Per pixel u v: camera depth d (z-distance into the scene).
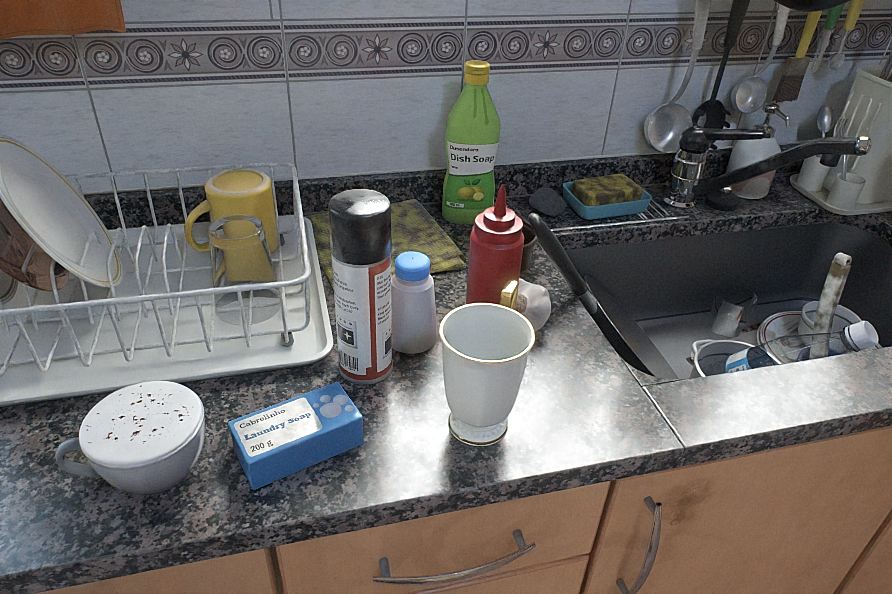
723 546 0.838
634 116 1.079
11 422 0.644
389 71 0.935
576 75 1.011
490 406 0.604
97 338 0.714
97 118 0.874
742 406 0.706
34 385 0.681
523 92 1.005
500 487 0.613
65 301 0.798
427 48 0.930
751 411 0.700
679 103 1.087
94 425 0.557
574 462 0.634
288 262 0.889
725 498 0.770
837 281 0.897
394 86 0.949
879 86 1.022
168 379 0.678
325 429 0.605
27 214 0.683
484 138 0.920
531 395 0.706
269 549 0.622
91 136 0.884
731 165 1.107
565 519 0.709
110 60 0.837
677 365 1.054
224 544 0.560
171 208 0.948
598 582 0.809
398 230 0.967
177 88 0.877
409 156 1.018
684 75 1.059
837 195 1.075
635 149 1.116
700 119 1.115
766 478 0.768
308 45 0.887
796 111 1.156
